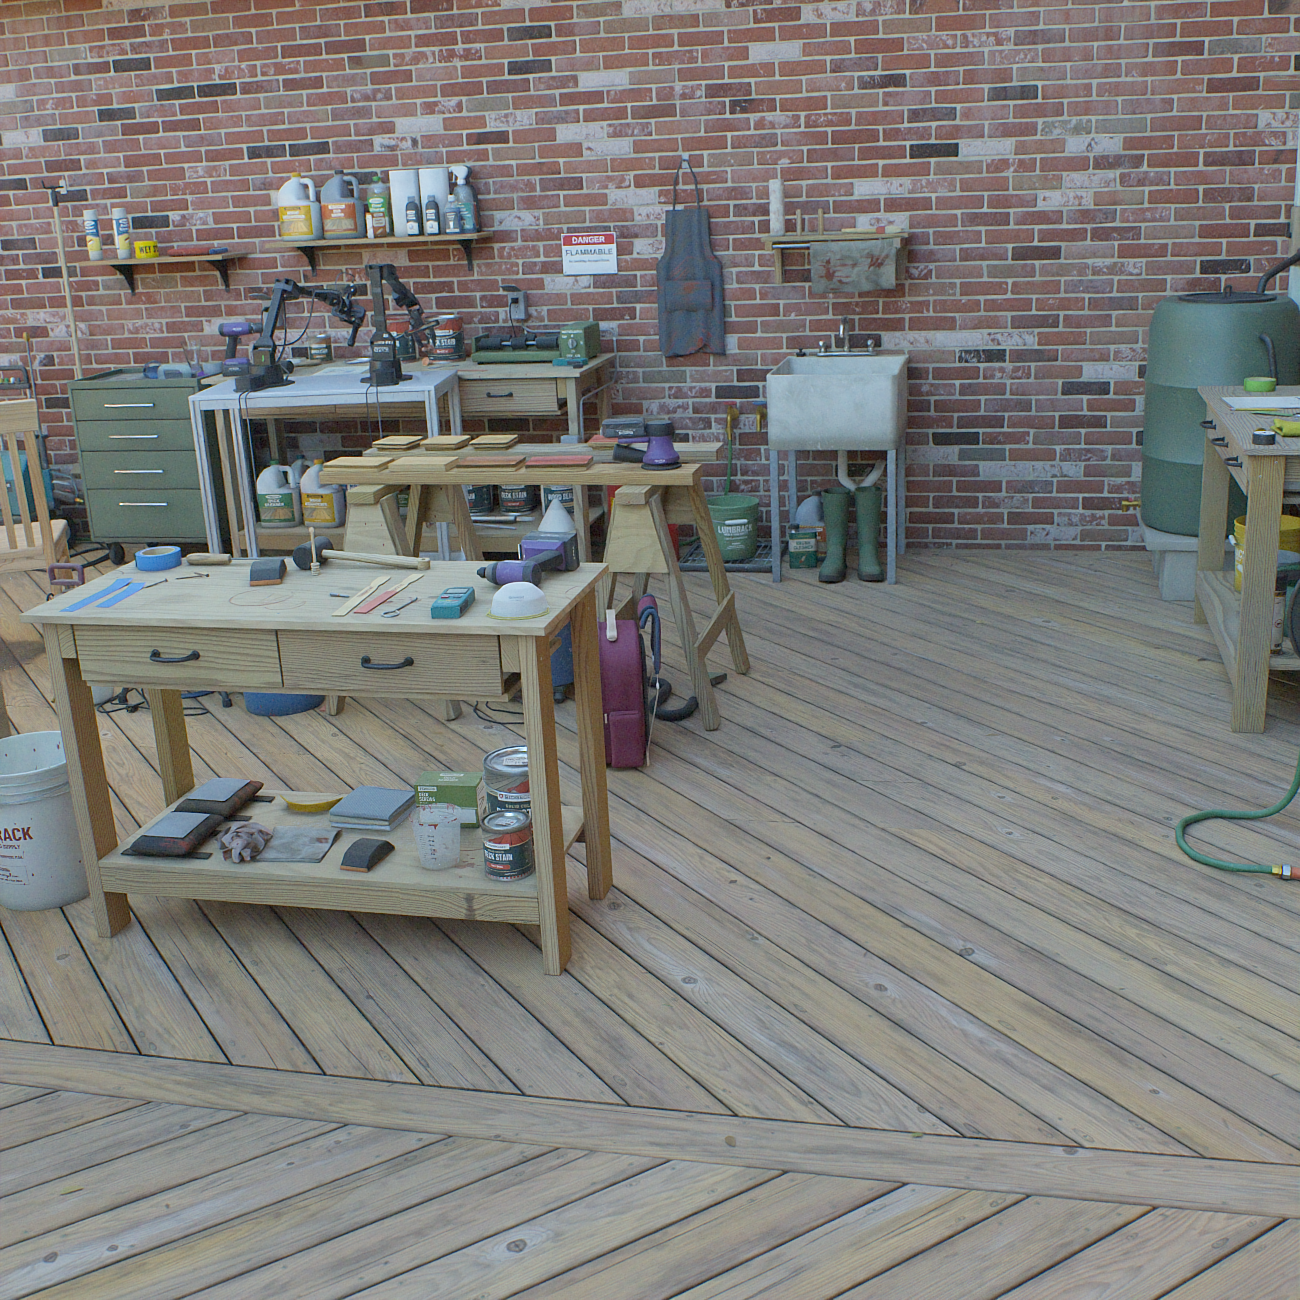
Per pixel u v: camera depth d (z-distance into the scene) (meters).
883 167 6.213
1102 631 5.416
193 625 3.170
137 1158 2.708
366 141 6.667
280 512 6.710
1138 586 5.950
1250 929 3.319
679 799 4.156
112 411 6.728
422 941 3.449
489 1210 2.534
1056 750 4.366
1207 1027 2.957
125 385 6.676
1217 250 6.022
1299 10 5.684
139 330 7.202
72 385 6.736
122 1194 2.610
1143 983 3.127
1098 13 5.851
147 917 3.618
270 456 7.115
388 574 3.442
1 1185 2.644
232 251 6.972
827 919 3.461
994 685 4.922
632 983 3.230
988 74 6.011
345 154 6.712
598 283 6.634
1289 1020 2.962
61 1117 2.839
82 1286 2.387
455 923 3.525
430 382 5.851
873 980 3.195
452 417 6.226
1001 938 3.337
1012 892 3.542
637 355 6.697
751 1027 3.043
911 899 3.534
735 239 6.442
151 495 6.816
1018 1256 2.365
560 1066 2.940
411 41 6.488
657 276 6.541
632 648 4.309
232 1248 2.465
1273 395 4.997
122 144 6.928
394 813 3.567
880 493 6.240
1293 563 4.732
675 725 4.706
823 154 6.252
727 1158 2.641
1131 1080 2.802
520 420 6.913
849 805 4.066
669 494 5.077
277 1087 2.911
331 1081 2.923
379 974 3.312
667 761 4.425
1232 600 5.017
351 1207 2.555
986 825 3.904
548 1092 2.858
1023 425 6.413
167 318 7.151
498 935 3.460
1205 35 5.786
